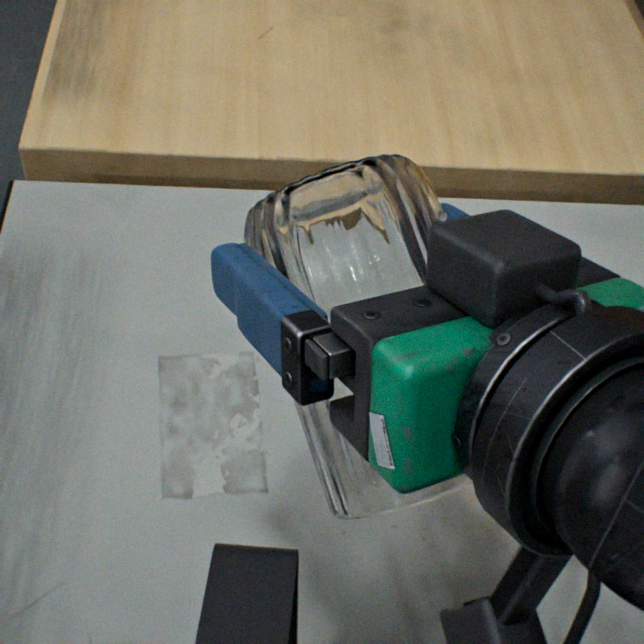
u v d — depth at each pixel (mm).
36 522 400
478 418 189
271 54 641
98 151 561
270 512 414
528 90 643
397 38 669
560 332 180
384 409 196
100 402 443
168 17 658
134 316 479
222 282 261
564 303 191
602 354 173
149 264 504
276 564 223
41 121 572
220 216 533
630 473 161
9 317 471
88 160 566
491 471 181
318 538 408
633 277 534
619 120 631
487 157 591
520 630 220
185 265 506
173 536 402
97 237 513
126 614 378
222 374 461
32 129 566
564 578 407
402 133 599
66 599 380
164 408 445
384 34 671
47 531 398
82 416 437
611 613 399
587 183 600
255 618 211
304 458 434
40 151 558
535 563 204
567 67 666
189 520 408
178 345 470
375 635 383
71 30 637
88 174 575
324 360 206
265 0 685
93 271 497
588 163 597
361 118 605
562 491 172
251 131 585
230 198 544
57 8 652
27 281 488
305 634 380
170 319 480
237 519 411
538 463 177
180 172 577
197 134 578
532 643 220
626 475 162
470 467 196
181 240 518
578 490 168
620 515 161
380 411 198
